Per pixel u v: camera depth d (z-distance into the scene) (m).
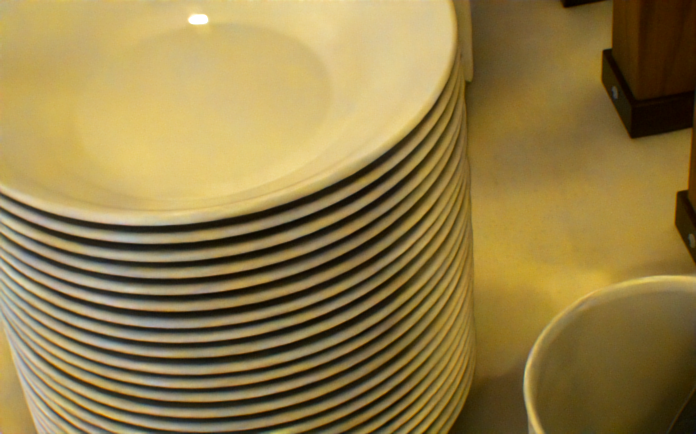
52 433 0.549
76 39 0.543
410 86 0.493
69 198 0.467
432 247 0.506
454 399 0.562
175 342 0.480
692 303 0.495
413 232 0.492
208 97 0.523
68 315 0.488
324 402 0.506
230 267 0.460
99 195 0.479
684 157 0.698
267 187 0.476
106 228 0.459
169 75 0.533
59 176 0.488
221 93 0.524
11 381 0.635
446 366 0.548
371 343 0.506
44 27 0.540
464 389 0.574
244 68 0.533
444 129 0.497
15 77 0.523
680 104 0.702
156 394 0.497
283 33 0.545
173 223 0.448
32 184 0.472
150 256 0.457
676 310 0.498
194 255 0.456
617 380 0.514
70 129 0.516
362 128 0.491
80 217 0.452
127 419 0.509
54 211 0.455
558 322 0.483
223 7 0.555
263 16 0.551
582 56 0.755
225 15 0.553
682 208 0.652
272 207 0.451
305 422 0.509
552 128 0.719
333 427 0.516
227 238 0.474
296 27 0.545
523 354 0.624
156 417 0.509
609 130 0.715
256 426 0.503
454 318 0.538
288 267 0.467
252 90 0.524
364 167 0.474
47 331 0.502
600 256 0.659
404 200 0.484
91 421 0.518
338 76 0.524
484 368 0.620
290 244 0.471
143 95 0.526
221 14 0.554
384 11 0.529
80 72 0.536
